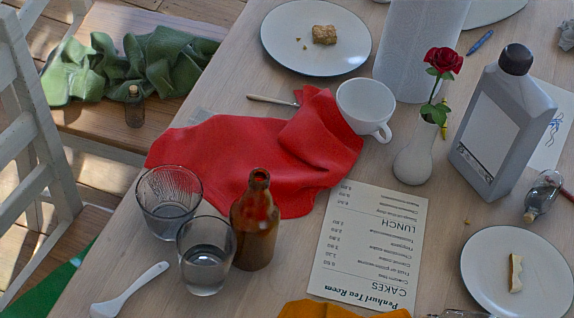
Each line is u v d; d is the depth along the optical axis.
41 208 1.891
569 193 1.220
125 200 1.120
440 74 1.063
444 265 1.116
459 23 1.201
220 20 2.509
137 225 1.096
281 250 1.098
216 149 1.184
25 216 1.889
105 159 2.100
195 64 1.652
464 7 1.175
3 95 1.553
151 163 1.160
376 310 1.054
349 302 1.057
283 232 1.118
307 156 1.177
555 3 1.540
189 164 1.160
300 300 1.036
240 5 2.569
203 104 1.256
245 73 1.312
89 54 1.651
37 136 1.291
